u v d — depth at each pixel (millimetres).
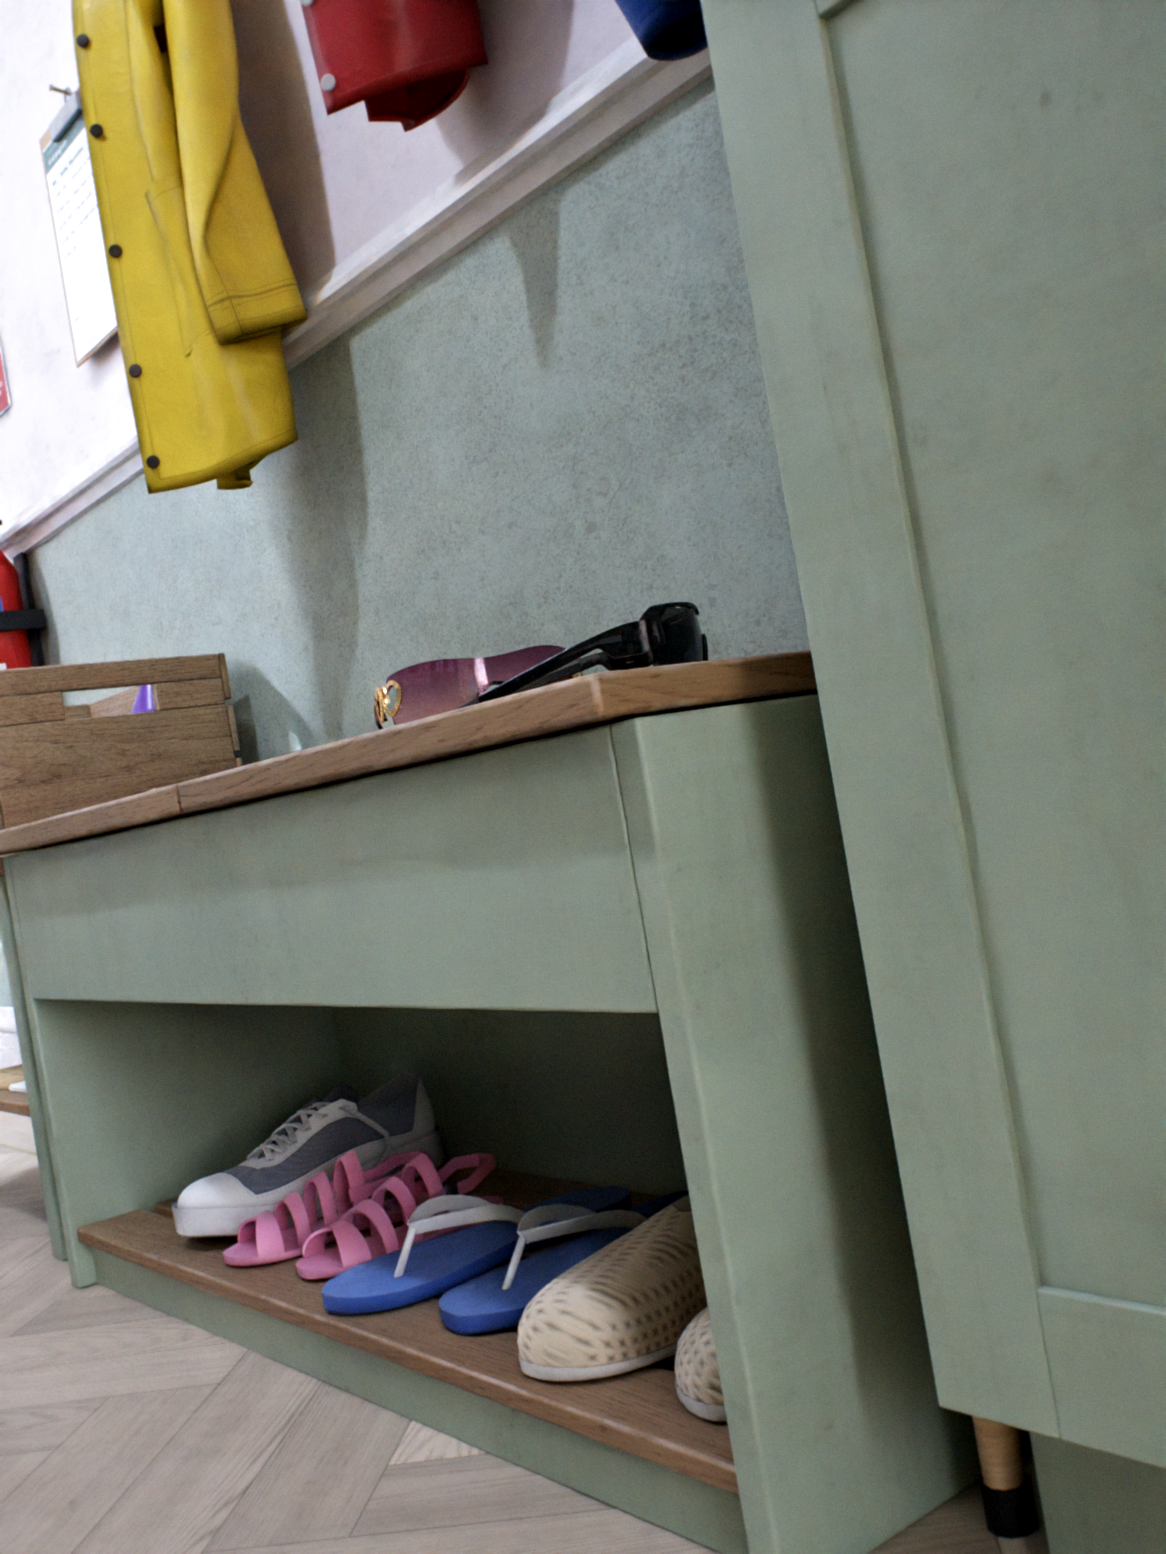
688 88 1145
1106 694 583
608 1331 895
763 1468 730
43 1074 1503
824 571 680
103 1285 1495
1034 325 588
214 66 1510
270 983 1080
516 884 828
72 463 2189
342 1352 1103
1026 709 612
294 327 1604
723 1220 731
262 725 1825
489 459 1402
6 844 1434
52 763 1671
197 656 1795
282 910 1051
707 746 759
